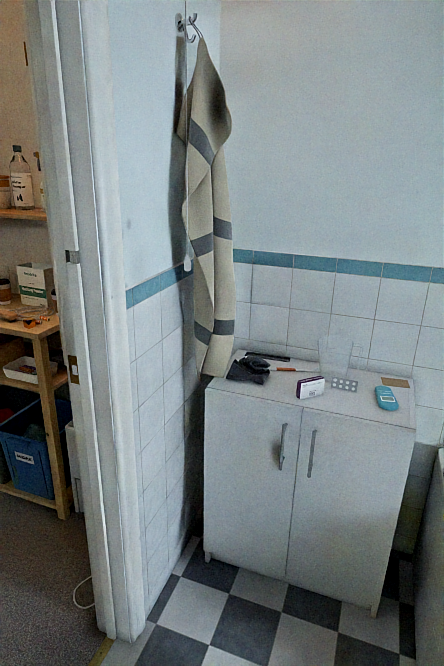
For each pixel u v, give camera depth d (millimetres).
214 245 1327
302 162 1474
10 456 1963
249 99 1465
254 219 1595
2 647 1452
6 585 1660
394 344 1561
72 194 960
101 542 1324
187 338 1522
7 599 1608
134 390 1221
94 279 1021
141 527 1397
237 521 1617
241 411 1447
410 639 1509
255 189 1558
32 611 1568
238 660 1432
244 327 1743
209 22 1348
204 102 1185
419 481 1707
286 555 1591
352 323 1588
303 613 1586
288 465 1455
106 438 1184
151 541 1488
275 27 1369
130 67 1003
